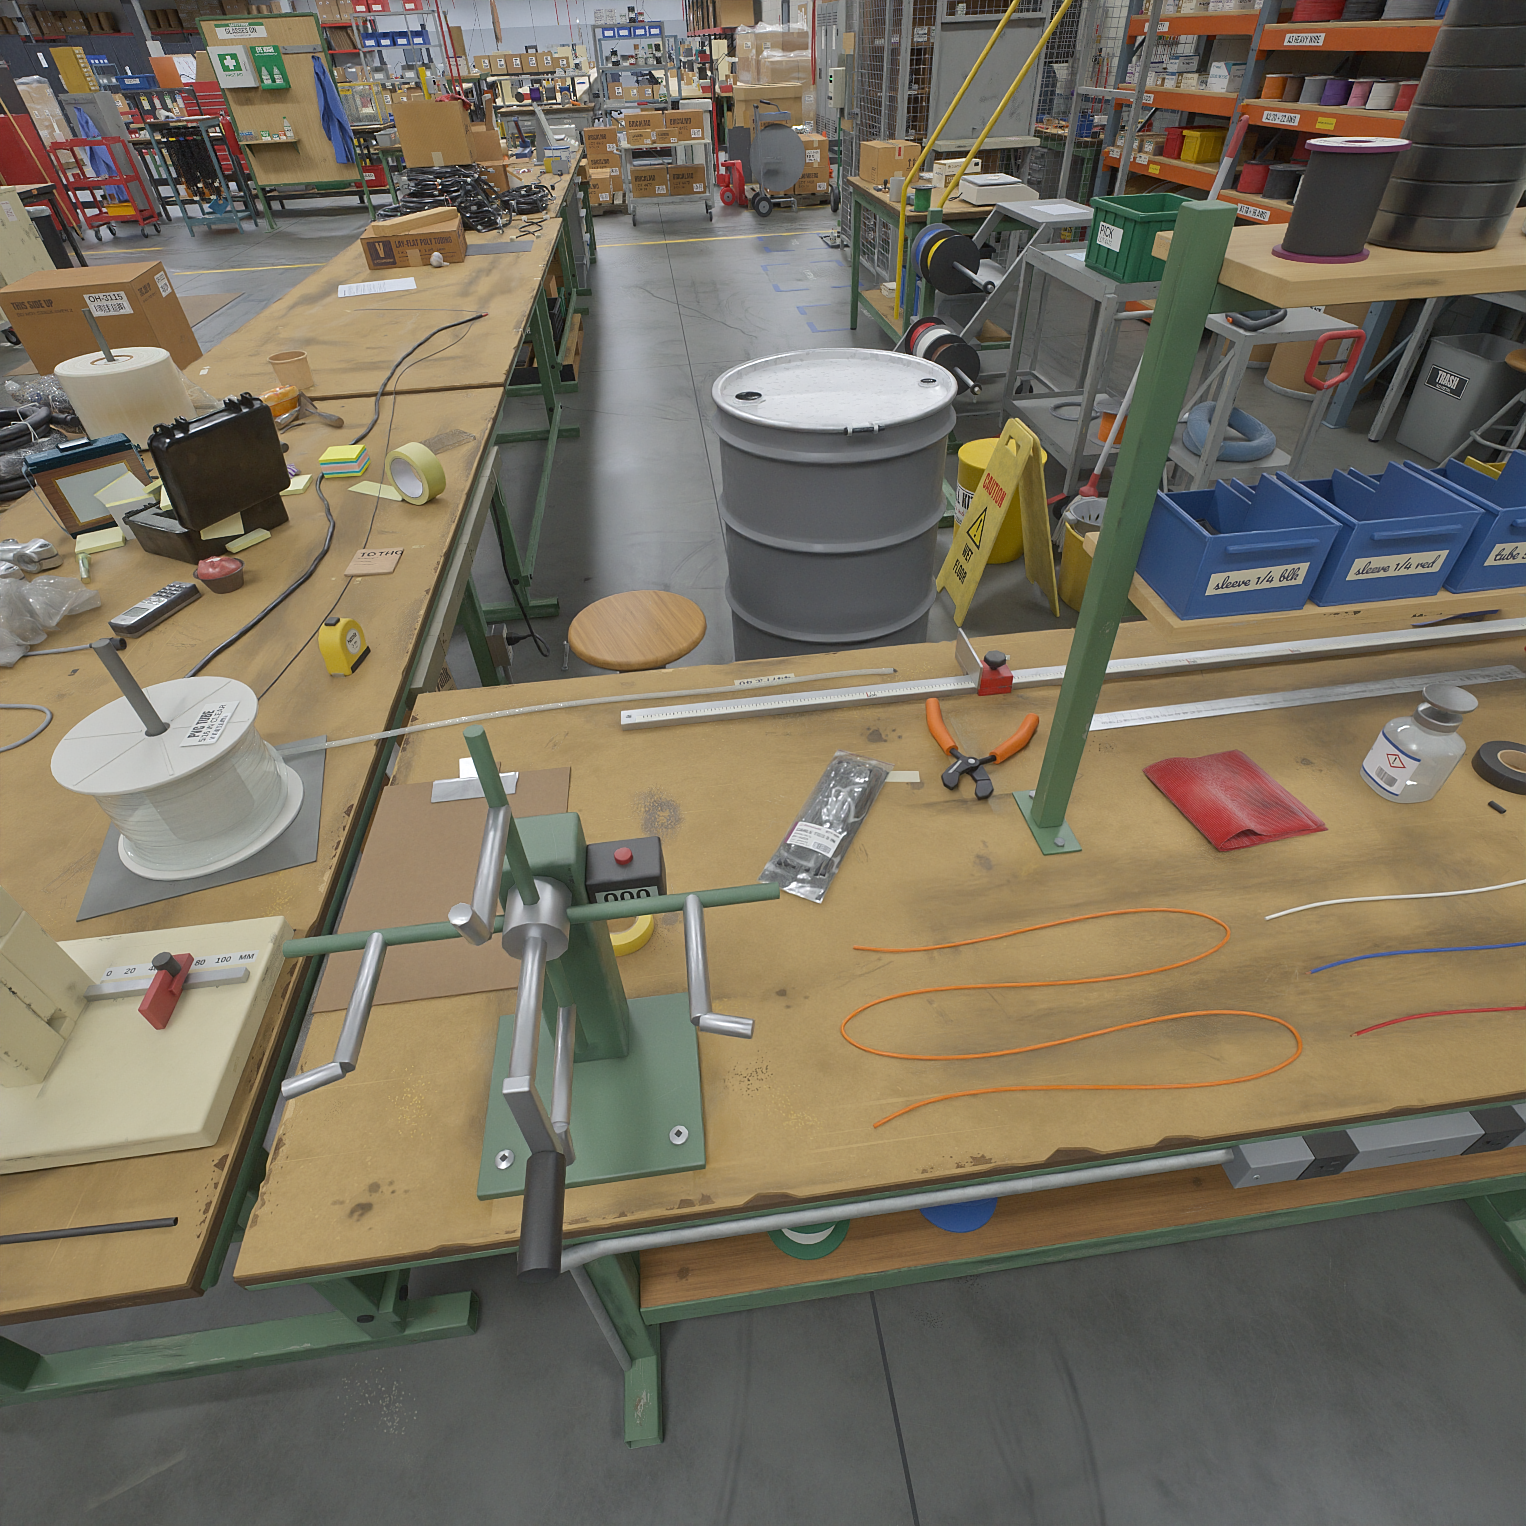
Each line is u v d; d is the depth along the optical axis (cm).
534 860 56.3
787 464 200.5
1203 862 89.0
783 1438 121.8
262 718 114.6
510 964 82.0
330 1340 128.9
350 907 88.2
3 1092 69.7
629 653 186.3
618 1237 66.8
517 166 614.7
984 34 545.5
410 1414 125.6
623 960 82.2
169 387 192.9
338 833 97.1
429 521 160.5
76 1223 65.4
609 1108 69.6
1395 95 366.2
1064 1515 114.5
